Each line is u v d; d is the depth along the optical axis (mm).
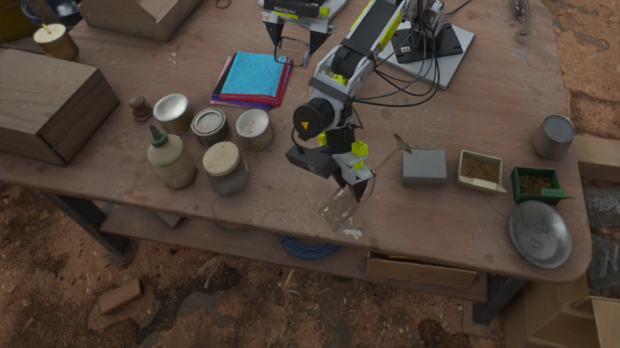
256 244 1343
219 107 1112
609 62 2368
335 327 1392
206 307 1405
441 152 1013
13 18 1727
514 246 916
